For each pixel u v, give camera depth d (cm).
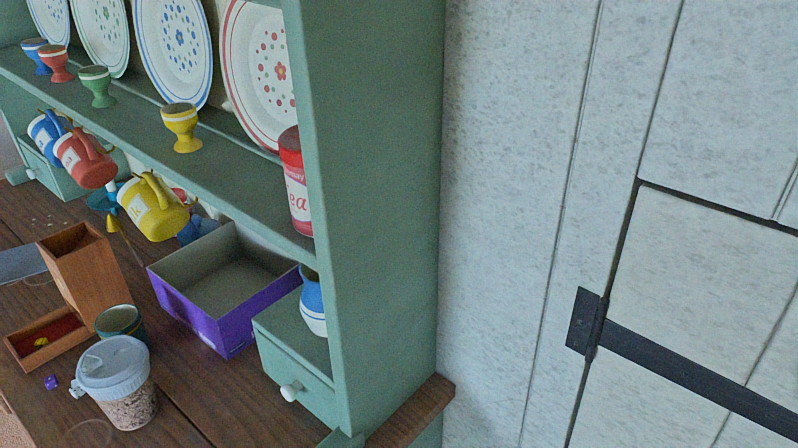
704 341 52.1
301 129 48.1
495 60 53.7
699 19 40.3
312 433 77.7
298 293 84.5
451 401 87.8
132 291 103.8
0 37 124.7
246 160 77.2
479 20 52.8
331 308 59.7
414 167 60.6
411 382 80.9
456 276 72.7
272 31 72.2
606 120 48.7
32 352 90.6
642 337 56.6
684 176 46.2
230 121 88.5
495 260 66.3
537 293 64.0
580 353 63.4
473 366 79.4
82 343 93.0
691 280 50.2
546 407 72.3
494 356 75.0
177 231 93.5
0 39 124.9
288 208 66.6
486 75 55.2
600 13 45.3
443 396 82.4
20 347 91.6
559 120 51.9
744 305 47.9
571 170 53.9
